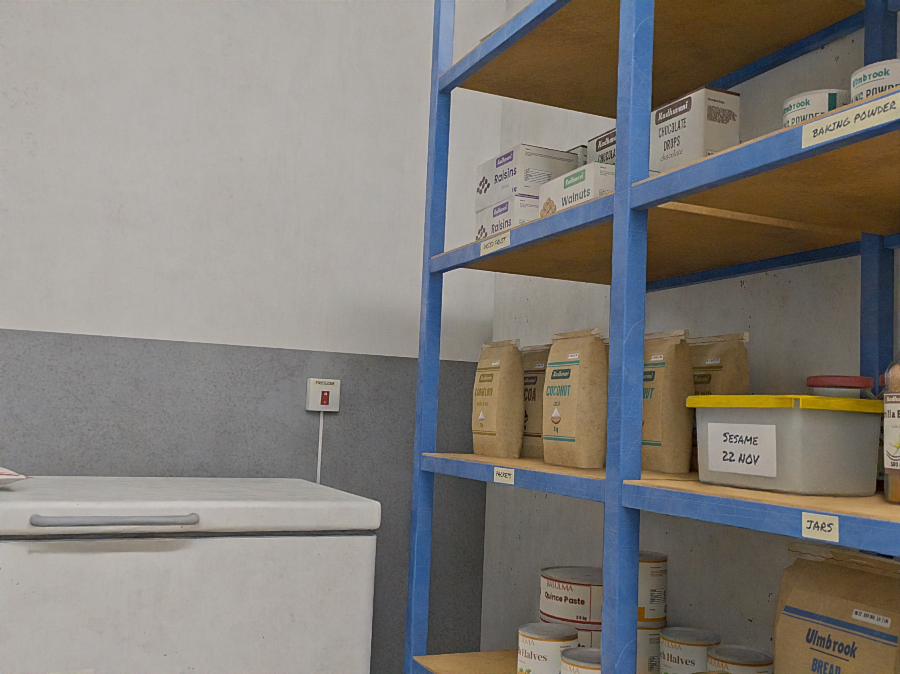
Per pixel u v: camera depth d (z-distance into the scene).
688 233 1.492
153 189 2.376
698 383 1.541
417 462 1.877
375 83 2.643
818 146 0.958
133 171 2.359
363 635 1.832
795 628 1.195
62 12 2.312
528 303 2.556
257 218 2.482
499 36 1.675
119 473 2.306
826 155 1.048
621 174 1.278
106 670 1.637
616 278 1.270
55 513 1.611
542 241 1.510
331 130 2.581
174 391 2.370
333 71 2.593
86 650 1.626
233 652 1.727
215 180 2.442
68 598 1.618
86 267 2.300
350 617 1.822
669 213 1.359
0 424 2.204
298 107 2.546
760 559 1.686
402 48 2.683
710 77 1.837
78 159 2.307
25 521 1.592
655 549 1.966
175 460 2.362
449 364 2.690
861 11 1.528
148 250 2.363
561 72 1.841
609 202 1.306
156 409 2.349
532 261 1.812
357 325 2.581
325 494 1.958
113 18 2.360
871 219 1.347
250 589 1.746
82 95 2.319
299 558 1.787
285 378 2.489
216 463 2.403
